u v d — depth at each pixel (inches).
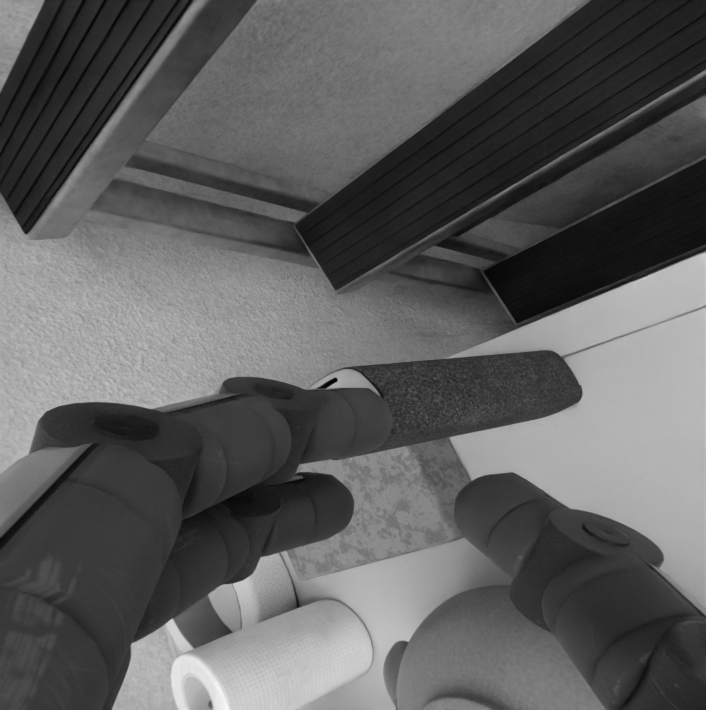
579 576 3.89
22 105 14.62
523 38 22.70
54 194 15.10
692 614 3.48
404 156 19.04
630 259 24.47
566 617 3.78
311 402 4.26
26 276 20.14
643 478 8.37
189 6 10.71
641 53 14.49
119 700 16.60
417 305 31.02
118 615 1.97
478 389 7.49
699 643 3.13
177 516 2.73
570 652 3.72
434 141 18.35
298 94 22.62
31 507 2.15
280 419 3.94
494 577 10.12
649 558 4.10
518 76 16.31
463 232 26.38
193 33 11.21
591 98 15.46
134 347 21.24
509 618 7.29
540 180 17.46
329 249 21.99
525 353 8.64
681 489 8.06
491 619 7.40
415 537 9.82
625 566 3.88
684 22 13.82
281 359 24.65
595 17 14.84
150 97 12.56
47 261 20.77
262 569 13.40
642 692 3.15
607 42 14.89
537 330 9.24
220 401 3.75
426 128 18.38
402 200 19.60
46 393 18.92
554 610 3.92
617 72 14.95
